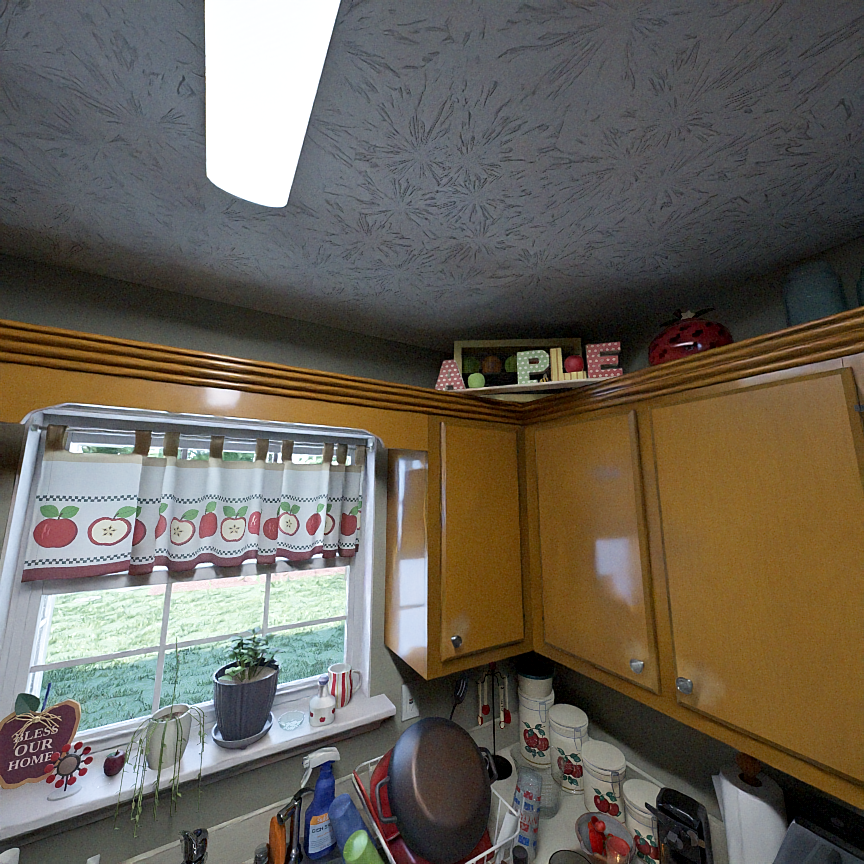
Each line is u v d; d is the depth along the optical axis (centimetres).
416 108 59.1
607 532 102.1
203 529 112.5
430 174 71.4
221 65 46.9
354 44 50.7
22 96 57.4
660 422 92.4
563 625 111.8
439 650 106.7
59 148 66.1
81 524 96.0
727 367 80.5
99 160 68.4
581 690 140.9
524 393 138.1
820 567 66.4
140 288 108.8
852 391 65.2
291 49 44.8
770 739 70.1
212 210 80.5
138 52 51.7
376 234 87.9
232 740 99.2
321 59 47.0
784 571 70.4
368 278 105.9
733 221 83.6
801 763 67.7
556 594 114.9
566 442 116.6
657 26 48.7
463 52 51.6
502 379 137.4
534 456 130.4
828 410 67.2
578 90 56.5
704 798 105.0
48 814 79.3
